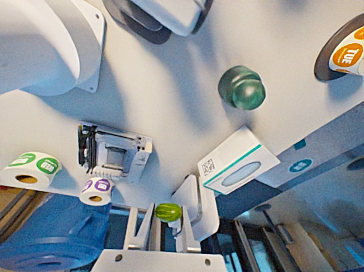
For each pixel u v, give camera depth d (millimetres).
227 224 2910
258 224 3327
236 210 2603
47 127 304
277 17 225
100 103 282
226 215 2710
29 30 135
